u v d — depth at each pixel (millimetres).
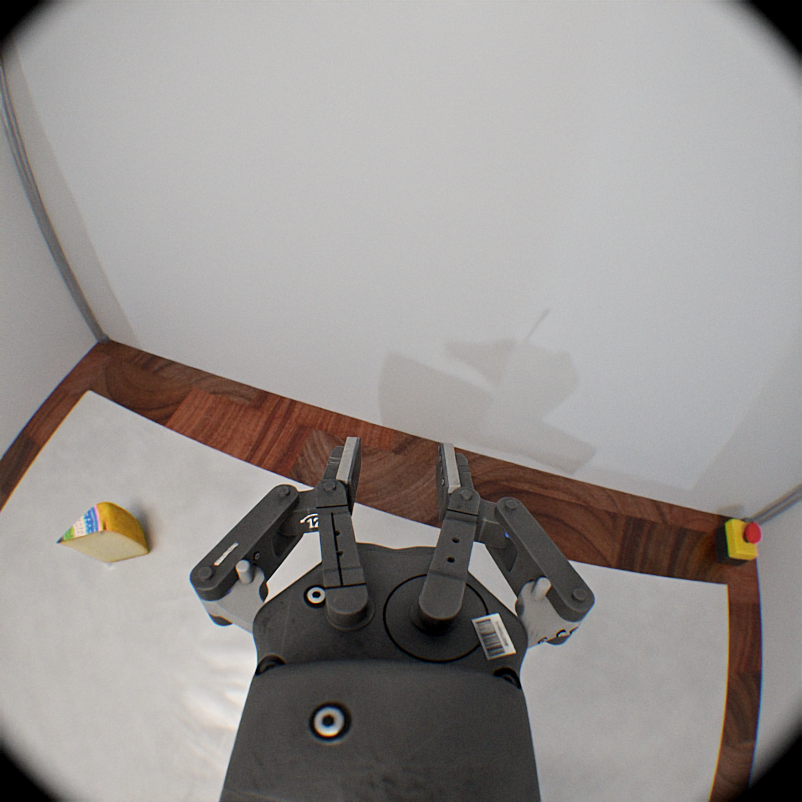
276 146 304
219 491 510
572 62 181
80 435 541
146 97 271
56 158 350
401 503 524
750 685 292
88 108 282
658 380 368
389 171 300
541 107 218
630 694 331
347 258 388
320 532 116
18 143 321
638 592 431
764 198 182
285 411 618
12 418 499
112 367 658
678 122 180
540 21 164
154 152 329
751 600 392
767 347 273
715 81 139
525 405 473
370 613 94
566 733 307
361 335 471
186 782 234
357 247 374
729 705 281
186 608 391
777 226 190
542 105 216
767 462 380
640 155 214
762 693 271
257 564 117
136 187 375
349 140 285
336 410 619
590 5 140
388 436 599
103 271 531
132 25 197
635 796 223
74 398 595
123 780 208
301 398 625
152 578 409
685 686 322
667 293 291
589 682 351
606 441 472
